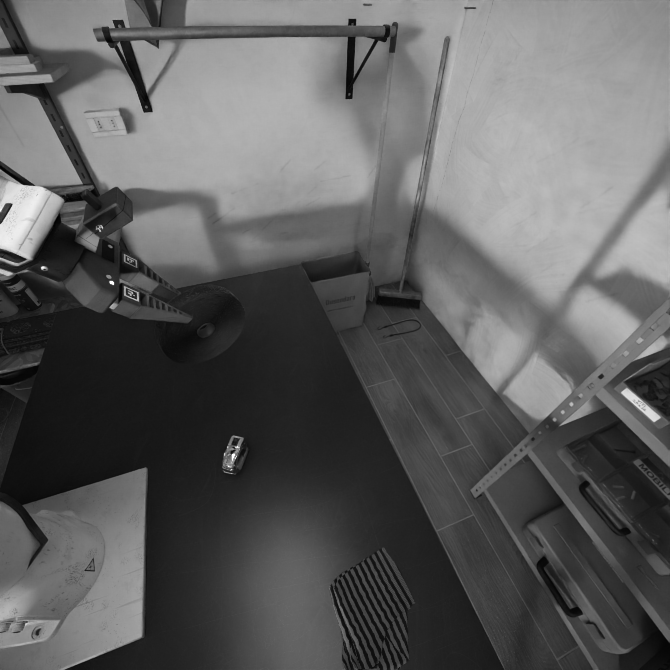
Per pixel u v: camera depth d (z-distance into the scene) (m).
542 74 1.074
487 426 1.539
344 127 1.464
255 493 0.625
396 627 0.489
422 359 1.817
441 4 1.255
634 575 0.738
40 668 0.444
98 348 0.871
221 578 0.532
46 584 0.444
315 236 1.820
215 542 0.567
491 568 1.150
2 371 1.239
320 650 0.474
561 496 0.880
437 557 0.557
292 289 1.058
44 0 0.925
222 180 1.450
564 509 1.085
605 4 0.861
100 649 0.460
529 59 1.101
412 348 1.873
